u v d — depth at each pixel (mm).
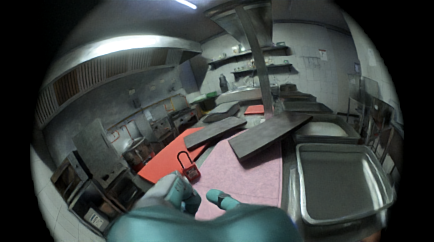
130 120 1555
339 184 126
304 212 102
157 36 881
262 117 535
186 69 2650
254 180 233
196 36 1790
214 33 1830
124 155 1195
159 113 1763
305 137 243
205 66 2652
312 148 205
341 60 768
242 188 225
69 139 522
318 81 1562
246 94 793
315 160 207
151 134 1548
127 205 1065
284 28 1140
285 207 157
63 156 407
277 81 2144
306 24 727
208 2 604
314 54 1198
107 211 777
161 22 809
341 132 211
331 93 1498
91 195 821
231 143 353
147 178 333
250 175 249
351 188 98
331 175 153
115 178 1006
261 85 372
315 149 202
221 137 466
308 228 104
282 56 1684
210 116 666
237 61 2246
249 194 207
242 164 289
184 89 2691
